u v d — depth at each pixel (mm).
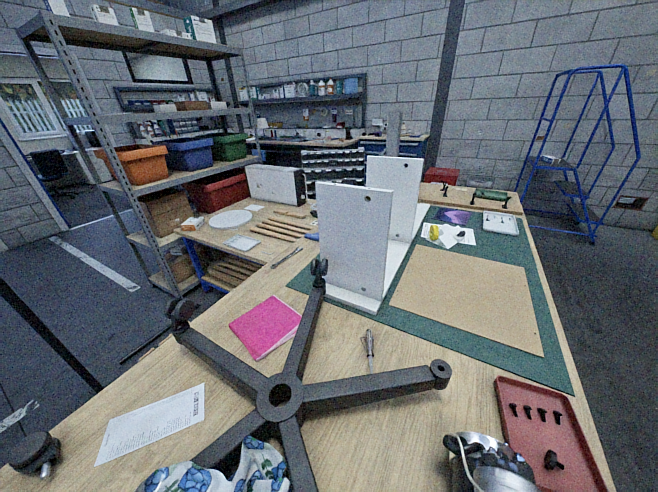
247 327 638
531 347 555
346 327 636
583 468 374
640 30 2071
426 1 2663
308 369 540
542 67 2459
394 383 429
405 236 950
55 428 456
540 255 2313
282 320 654
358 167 2268
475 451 330
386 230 570
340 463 396
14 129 4674
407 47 2935
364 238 613
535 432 418
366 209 571
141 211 1563
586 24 2200
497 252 904
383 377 440
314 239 1042
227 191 2183
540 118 2571
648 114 2259
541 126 2664
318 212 649
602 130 2450
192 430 445
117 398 500
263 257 1365
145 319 1808
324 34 3322
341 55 3337
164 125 3855
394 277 799
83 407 487
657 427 1094
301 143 3441
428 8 2682
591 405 1186
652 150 2344
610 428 1100
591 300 1786
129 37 1459
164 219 1820
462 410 455
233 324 647
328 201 616
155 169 1649
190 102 1897
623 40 2139
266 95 3966
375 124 3486
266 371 540
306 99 3606
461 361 541
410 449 408
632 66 2181
